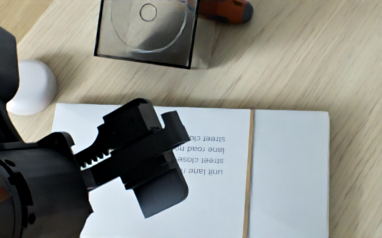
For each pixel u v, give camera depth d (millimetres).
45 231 368
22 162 368
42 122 639
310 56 643
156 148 389
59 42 676
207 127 606
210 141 600
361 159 594
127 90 645
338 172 591
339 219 573
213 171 587
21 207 352
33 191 359
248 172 583
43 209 363
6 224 336
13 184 360
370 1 663
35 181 364
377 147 597
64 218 381
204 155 595
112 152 413
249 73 641
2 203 335
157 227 570
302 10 665
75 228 395
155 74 650
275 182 578
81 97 647
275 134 597
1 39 404
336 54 641
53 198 372
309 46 647
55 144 408
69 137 409
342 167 592
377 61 634
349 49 642
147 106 411
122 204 582
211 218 570
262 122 603
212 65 648
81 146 609
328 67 636
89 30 679
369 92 621
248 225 564
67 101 646
